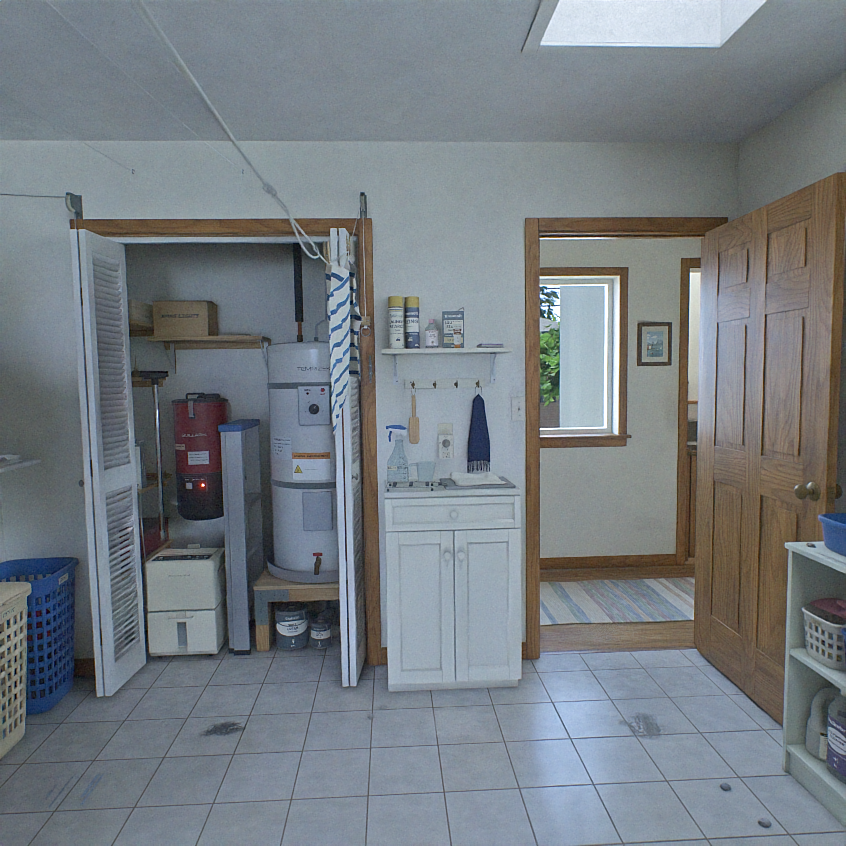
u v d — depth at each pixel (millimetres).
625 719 2349
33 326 2643
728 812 1844
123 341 2692
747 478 2460
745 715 2363
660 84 2175
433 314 2726
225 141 2626
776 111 2416
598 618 3314
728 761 2086
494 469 2793
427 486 2462
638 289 4071
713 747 2167
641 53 1940
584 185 2717
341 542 2554
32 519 2705
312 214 2667
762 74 2114
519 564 2495
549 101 2296
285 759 2136
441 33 1830
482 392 2763
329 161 2654
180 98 2223
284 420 3010
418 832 1783
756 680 2426
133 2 468
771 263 2280
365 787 1983
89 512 2493
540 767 2070
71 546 2723
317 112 2358
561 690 2574
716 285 2663
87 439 2471
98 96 2197
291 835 1779
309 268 3514
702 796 1915
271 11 1707
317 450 2978
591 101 2301
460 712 2417
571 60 1999
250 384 3547
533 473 2788
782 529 2247
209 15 1721
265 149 2636
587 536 4182
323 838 1766
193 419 3201
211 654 2936
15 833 1805
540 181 2706
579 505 4163
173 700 2543
